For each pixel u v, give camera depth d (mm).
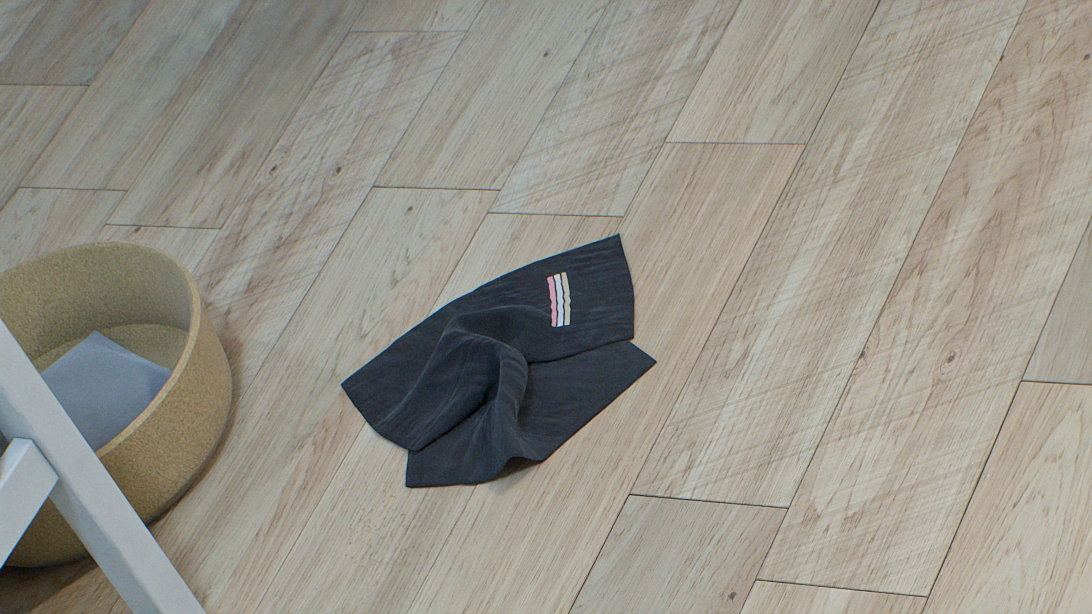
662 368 2900
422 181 3257
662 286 2985
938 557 2595
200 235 3342
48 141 3593
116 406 3063
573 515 2803
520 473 2871
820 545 2657
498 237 3139
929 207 2918
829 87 3105
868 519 2658
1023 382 2705
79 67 3682
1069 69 2982
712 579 2679
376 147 3333
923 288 2840
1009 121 2961
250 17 3617
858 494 2684
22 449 2603
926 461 2681
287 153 3390
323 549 2901
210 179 3411
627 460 2828
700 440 2809
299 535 2930
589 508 2801
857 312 2851
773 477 2739
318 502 2954
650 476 2801
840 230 2943
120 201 3449
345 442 3001
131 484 2961
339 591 2851
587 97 3251
